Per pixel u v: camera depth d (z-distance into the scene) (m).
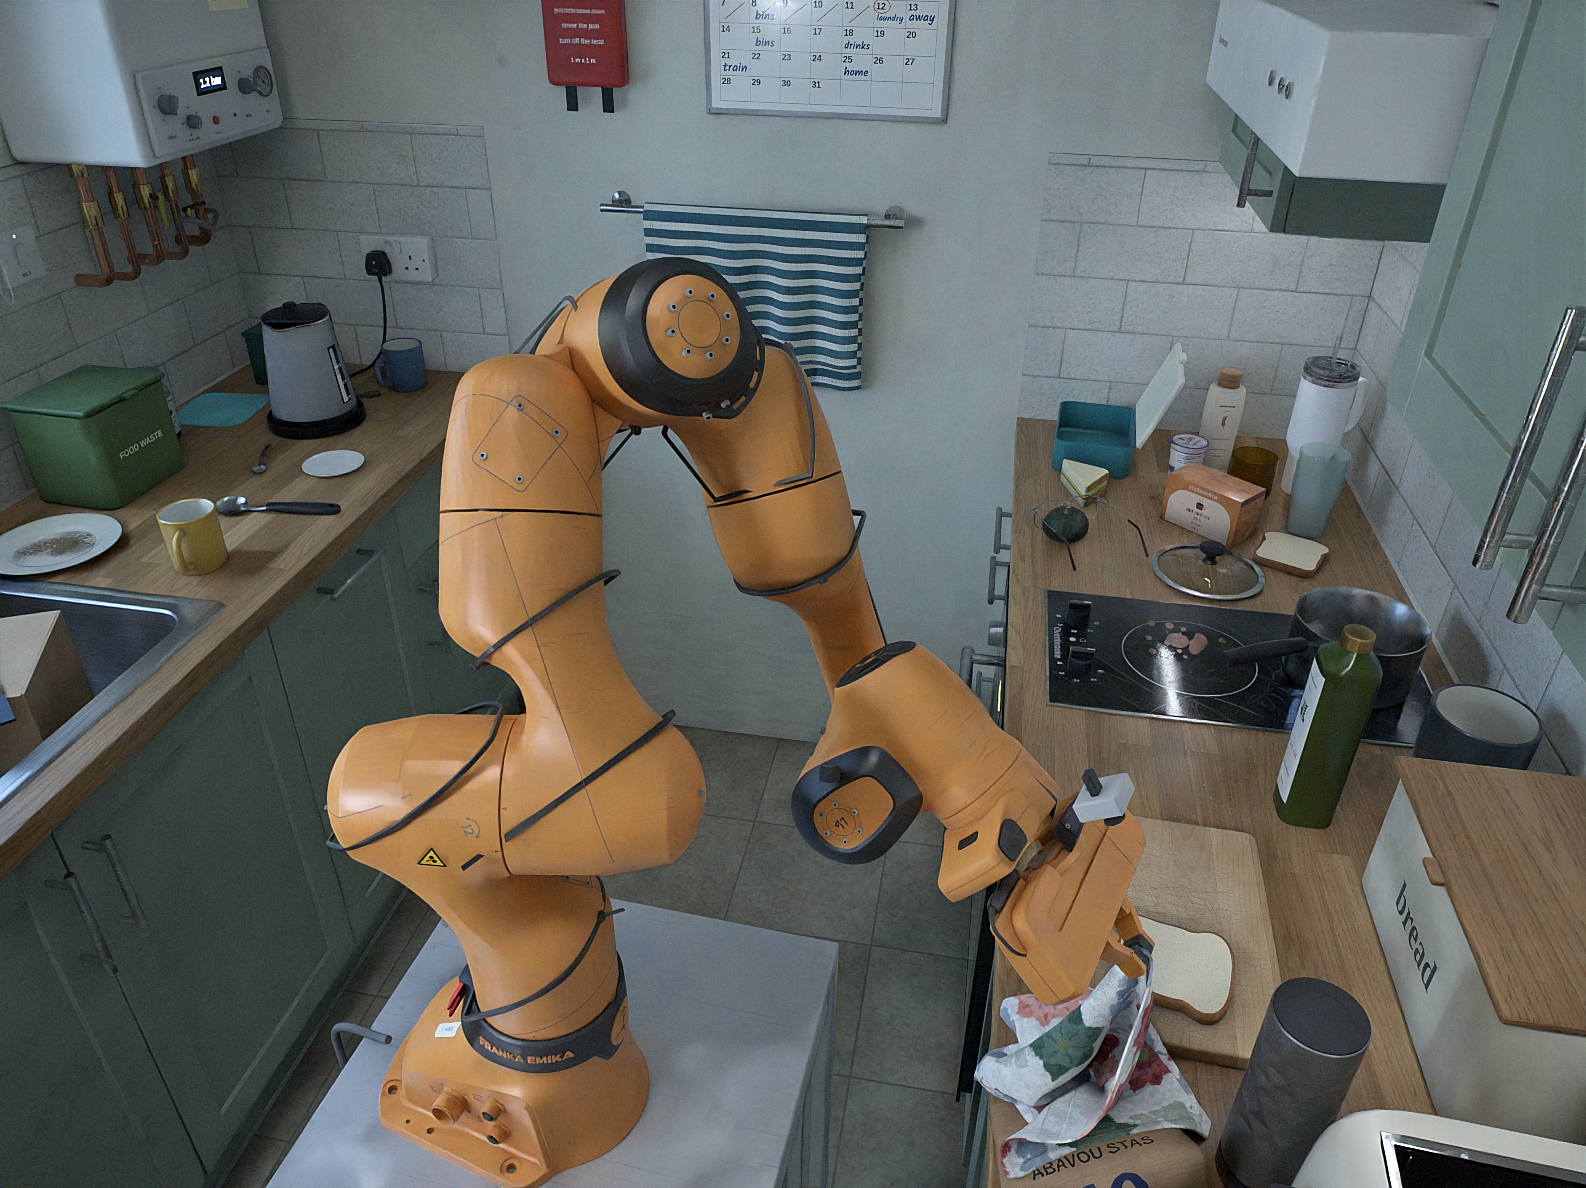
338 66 2.168
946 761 0.852
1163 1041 1.013
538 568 0.734
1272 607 1.675
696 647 2.733
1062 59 1.940
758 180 2.138
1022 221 2.090
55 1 1.685
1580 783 1.104
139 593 1.660
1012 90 1.979
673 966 1.071
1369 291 2.034
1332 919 1.160
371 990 2.163
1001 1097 0.972
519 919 0.797
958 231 2.120
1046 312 2.159
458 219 2.275
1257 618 1.638
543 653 0.733
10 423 1.888
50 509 1.890
